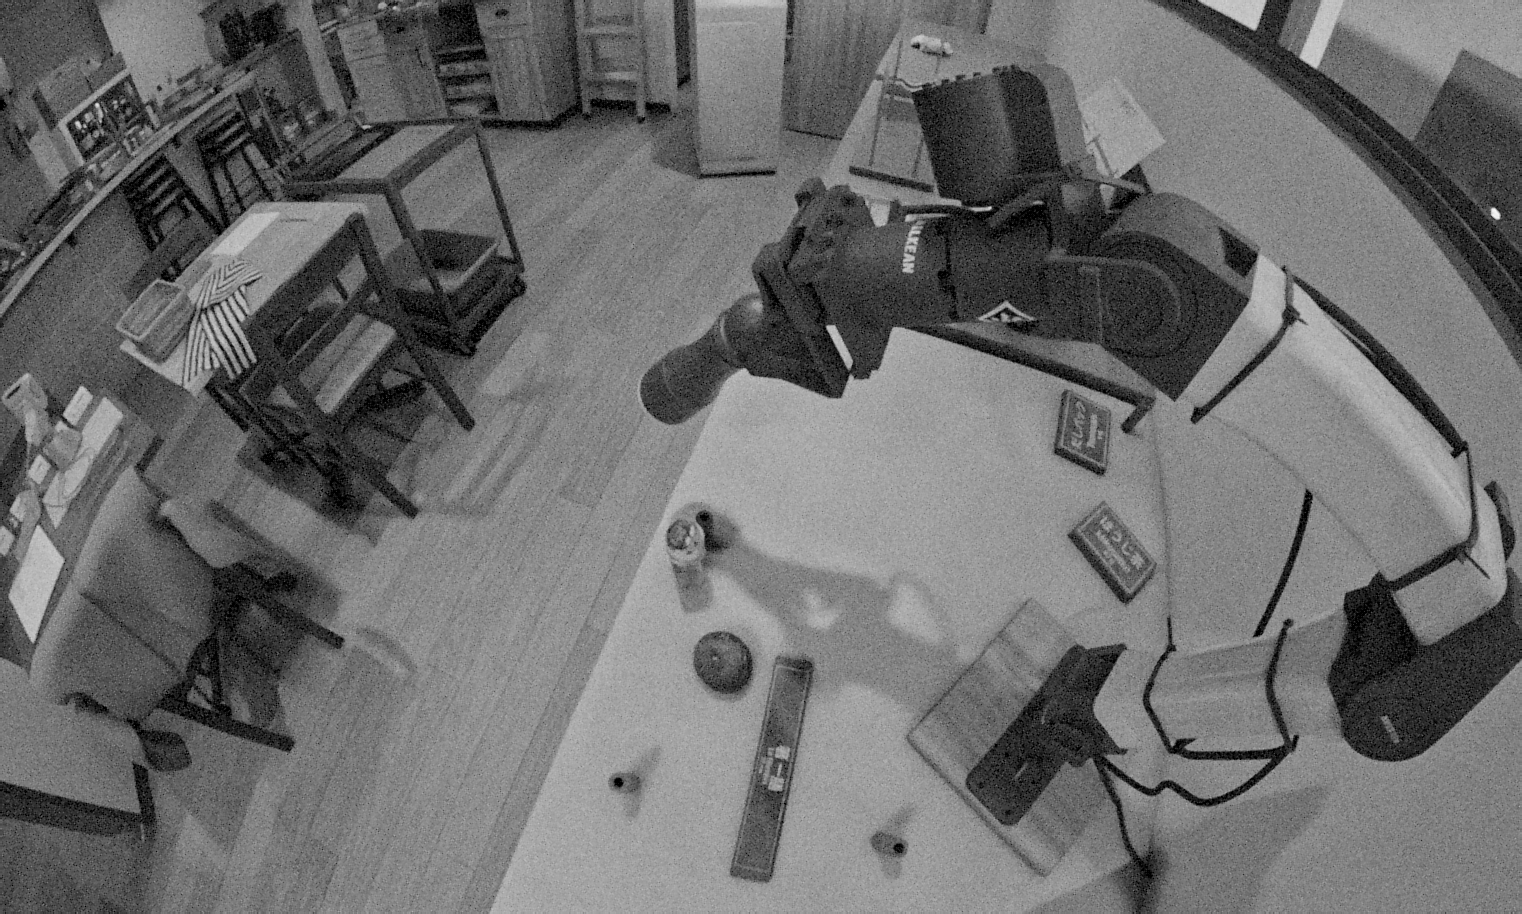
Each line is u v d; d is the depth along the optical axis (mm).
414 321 1704
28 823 604
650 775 464
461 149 2771
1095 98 871
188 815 897
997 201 209
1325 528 318
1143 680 306
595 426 1641
